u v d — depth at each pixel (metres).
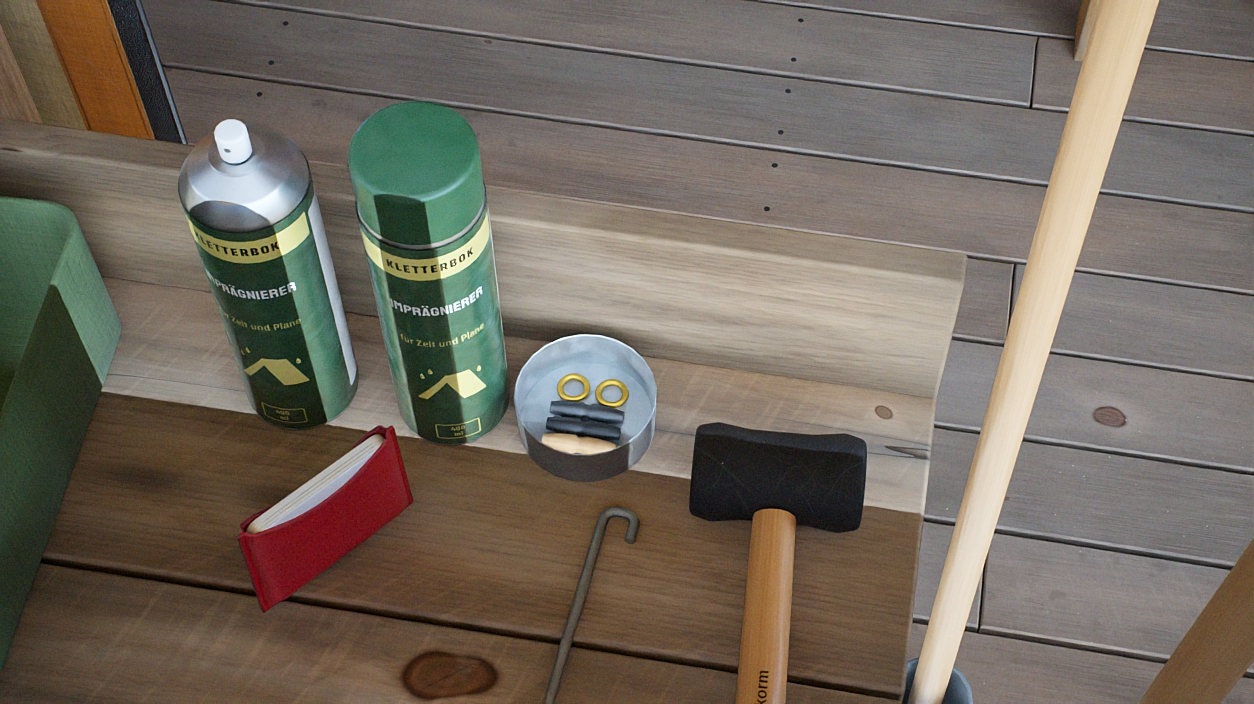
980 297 2.070
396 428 1.122
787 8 2.298
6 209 1.083
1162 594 1.878
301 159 0.974
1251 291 2.074
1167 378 2.012
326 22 2.288
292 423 1.113
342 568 1.073
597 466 1.088
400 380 1.072
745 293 1.074
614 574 1.070
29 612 1.060
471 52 2.262
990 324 2.051
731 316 1.095
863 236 2.115
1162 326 2.048
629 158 2.175
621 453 1.085
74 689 1.035
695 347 1.129
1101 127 0.879
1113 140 0.892
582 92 2.228
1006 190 2.148
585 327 1.132
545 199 1.063
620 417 1.112
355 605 1.064
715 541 1.081
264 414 1.115
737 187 2.152
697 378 1.141
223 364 1.147
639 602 1.061
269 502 1.096
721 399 1.133
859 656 1.043
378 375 1.142
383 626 1.054
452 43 2.270
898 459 1.110
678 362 1.147
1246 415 1.988
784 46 2.265
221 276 0.997
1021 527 1.918
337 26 2.284
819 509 1.048
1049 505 1.931
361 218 0.960
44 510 1.067
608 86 2.233
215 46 2.267
